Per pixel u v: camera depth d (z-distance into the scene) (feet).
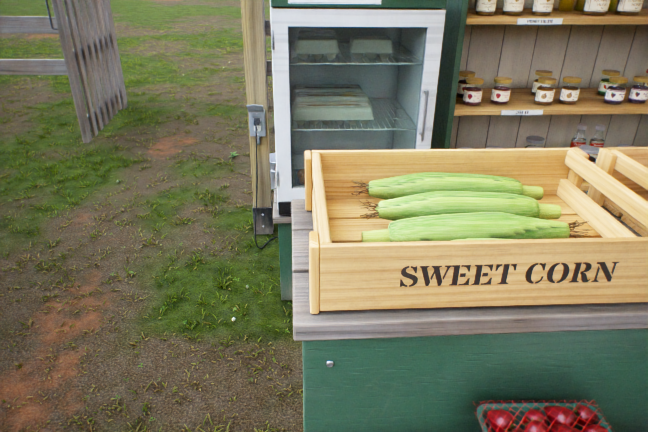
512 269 1.760
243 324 6.778
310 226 2.382
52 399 5.620
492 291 1.799
